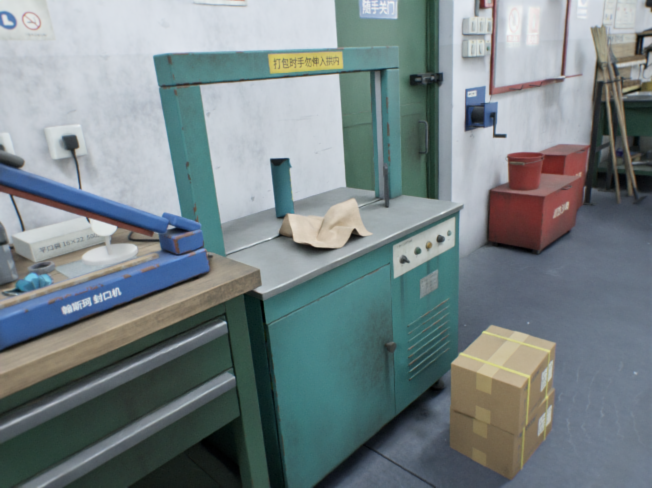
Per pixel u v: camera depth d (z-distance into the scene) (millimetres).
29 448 815
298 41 1988
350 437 1532
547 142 3972
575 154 3761
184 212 1327
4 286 1072
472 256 3315
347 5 2336
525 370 1502
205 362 1036
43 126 1396
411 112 2833
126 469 949
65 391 831
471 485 1534
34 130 1382
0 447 784
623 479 1519
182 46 1644
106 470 920
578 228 3689
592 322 2400
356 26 2403
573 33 3945
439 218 1661
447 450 1677
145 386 946
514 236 3313
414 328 1695
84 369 856
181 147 1241
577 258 3155
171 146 1275
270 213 1824
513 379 1464
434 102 2905
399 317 1615
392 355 1622
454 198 3088
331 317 1365
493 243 3459
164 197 1692
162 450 999
